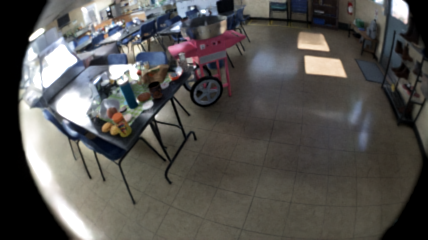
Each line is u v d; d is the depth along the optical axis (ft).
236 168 5.224
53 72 6.478
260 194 4.478
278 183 4.657
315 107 6.827
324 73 8.700
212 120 6.917
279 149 5.562
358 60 9.648
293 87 7.995
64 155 5.856
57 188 4.413
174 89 4.262
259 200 4.342
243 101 7.591
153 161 5.641
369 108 6.308
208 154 5.725
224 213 4.154
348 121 5.985
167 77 4.763
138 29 10.952
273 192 4.466
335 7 13.398
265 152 5.548
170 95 4.126
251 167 5.192
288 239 3.339
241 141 6.003
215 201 4.452
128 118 3.552
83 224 3.509
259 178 4.871
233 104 7.510
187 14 11.569
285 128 6.206
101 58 8.053
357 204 3.541
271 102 7.358
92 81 4.326
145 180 5.063
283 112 6.833
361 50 10.937
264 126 6.402
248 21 17.493
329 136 5.626
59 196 4.141
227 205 4.331
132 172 5.302
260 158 5.399
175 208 4.326
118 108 3.924
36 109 9.944
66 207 3.848
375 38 9.180
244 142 5.957
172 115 7.370
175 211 4.252
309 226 3.489
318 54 10.483
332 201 3.867
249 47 11.925
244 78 8.945
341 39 12.657
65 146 6.310
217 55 6.666
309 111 6.699
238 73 9.372
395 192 3.267
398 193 3.183
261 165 5.201
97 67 6.543
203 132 6.488
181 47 6.418
